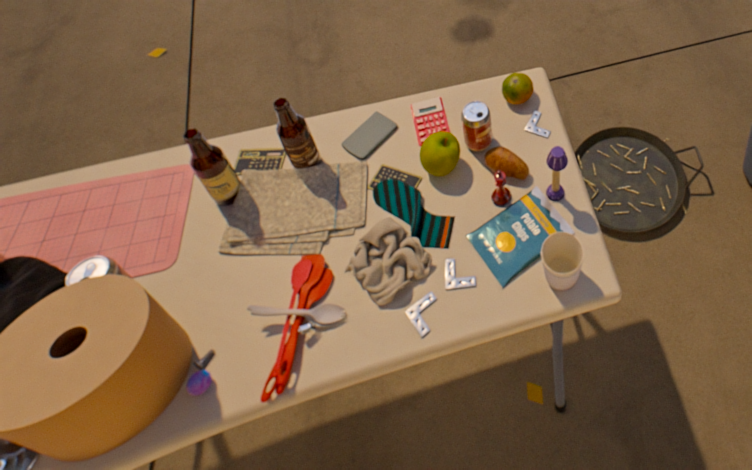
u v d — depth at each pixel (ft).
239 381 4.280
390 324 4.487
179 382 4.242
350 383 4.330
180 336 4.268
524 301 4.591
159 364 4.025
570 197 5.096
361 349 4.389
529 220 4.920
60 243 4.854
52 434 3.756
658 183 7.911
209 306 4.566
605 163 8.066
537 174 5.219
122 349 3.789
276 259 4.767
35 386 3.712
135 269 4.723
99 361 3.759
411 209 4.995
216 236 4.877
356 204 5.010
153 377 4.005
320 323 4.466
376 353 4.374
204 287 4.646
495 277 4.684
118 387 3.804
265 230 4.849
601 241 4.882
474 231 4.882
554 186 4.999
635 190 7.845
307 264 4.671
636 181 7.920
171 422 4.162
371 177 5.187
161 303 4.585
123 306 3.928
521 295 4.616
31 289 4.586
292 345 4.324
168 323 4.138
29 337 3.856
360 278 4.602
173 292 4.628
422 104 5.606
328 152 5.328
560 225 4.913
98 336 3.836
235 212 4.903
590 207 5.056
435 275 4.698
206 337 4.444
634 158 8.120
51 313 3.924
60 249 4.827
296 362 4.342
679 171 7.958
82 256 4.791
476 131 5.118
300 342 4.417
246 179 5.024
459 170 5.233
